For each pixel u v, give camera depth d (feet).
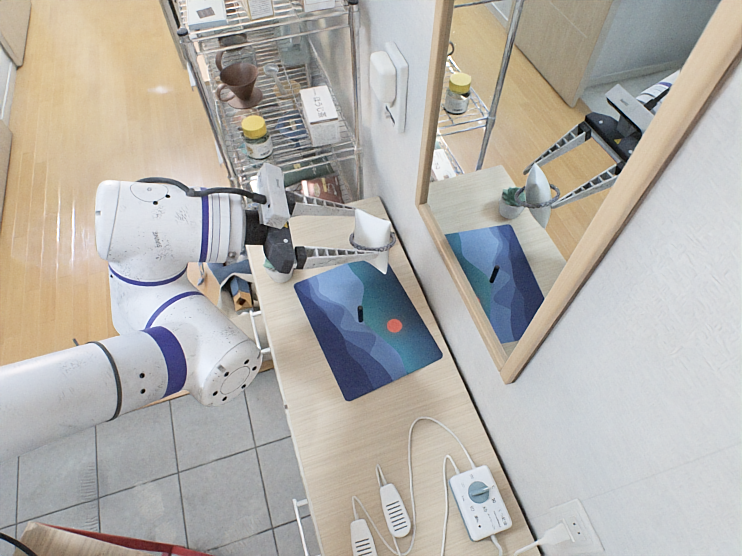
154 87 9.850
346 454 2.963
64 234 7.772
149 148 8.863
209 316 1.991
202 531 5.465
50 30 11.059
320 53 5.065
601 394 1.722
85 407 1.502
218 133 3.385
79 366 1.522
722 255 1.080
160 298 2.002
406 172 3.283
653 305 1.343
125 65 10.272
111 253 1.834
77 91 9.792
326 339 3.374
